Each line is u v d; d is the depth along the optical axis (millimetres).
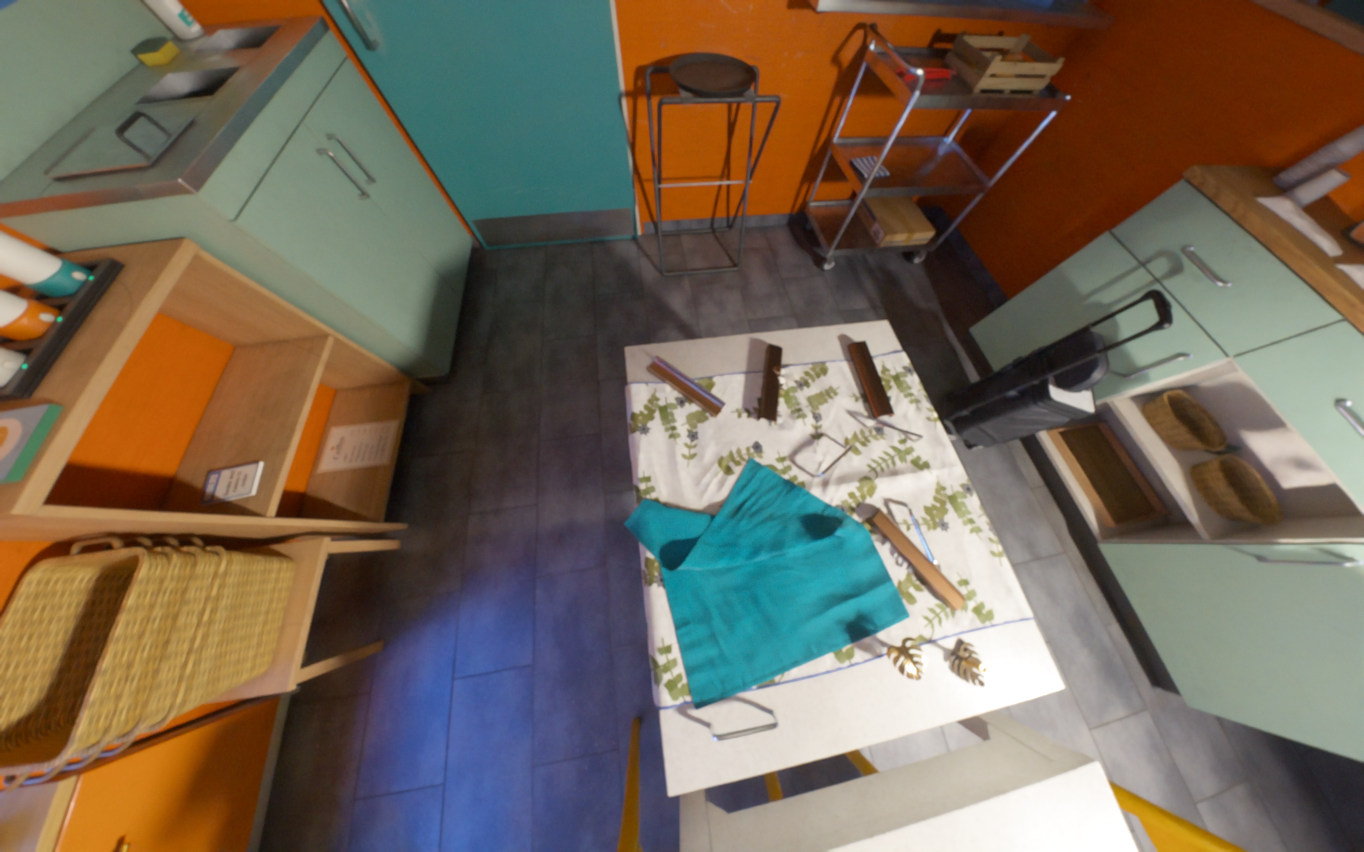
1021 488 1360
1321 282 684
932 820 397
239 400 889
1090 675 1088
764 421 617
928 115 1516
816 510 551
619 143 1401
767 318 1678
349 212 967
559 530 1213
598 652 1063
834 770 964
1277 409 779
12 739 501
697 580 499
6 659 514
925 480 579
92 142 611
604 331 1598
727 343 689
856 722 437
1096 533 1196
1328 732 727
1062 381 1015
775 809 458
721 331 1630
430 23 982
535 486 1276
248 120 707
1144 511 1224
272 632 782
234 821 764
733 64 1173
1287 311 737
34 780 463
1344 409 665
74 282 569
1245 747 1009
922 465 592
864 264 1880
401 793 896
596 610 1113
